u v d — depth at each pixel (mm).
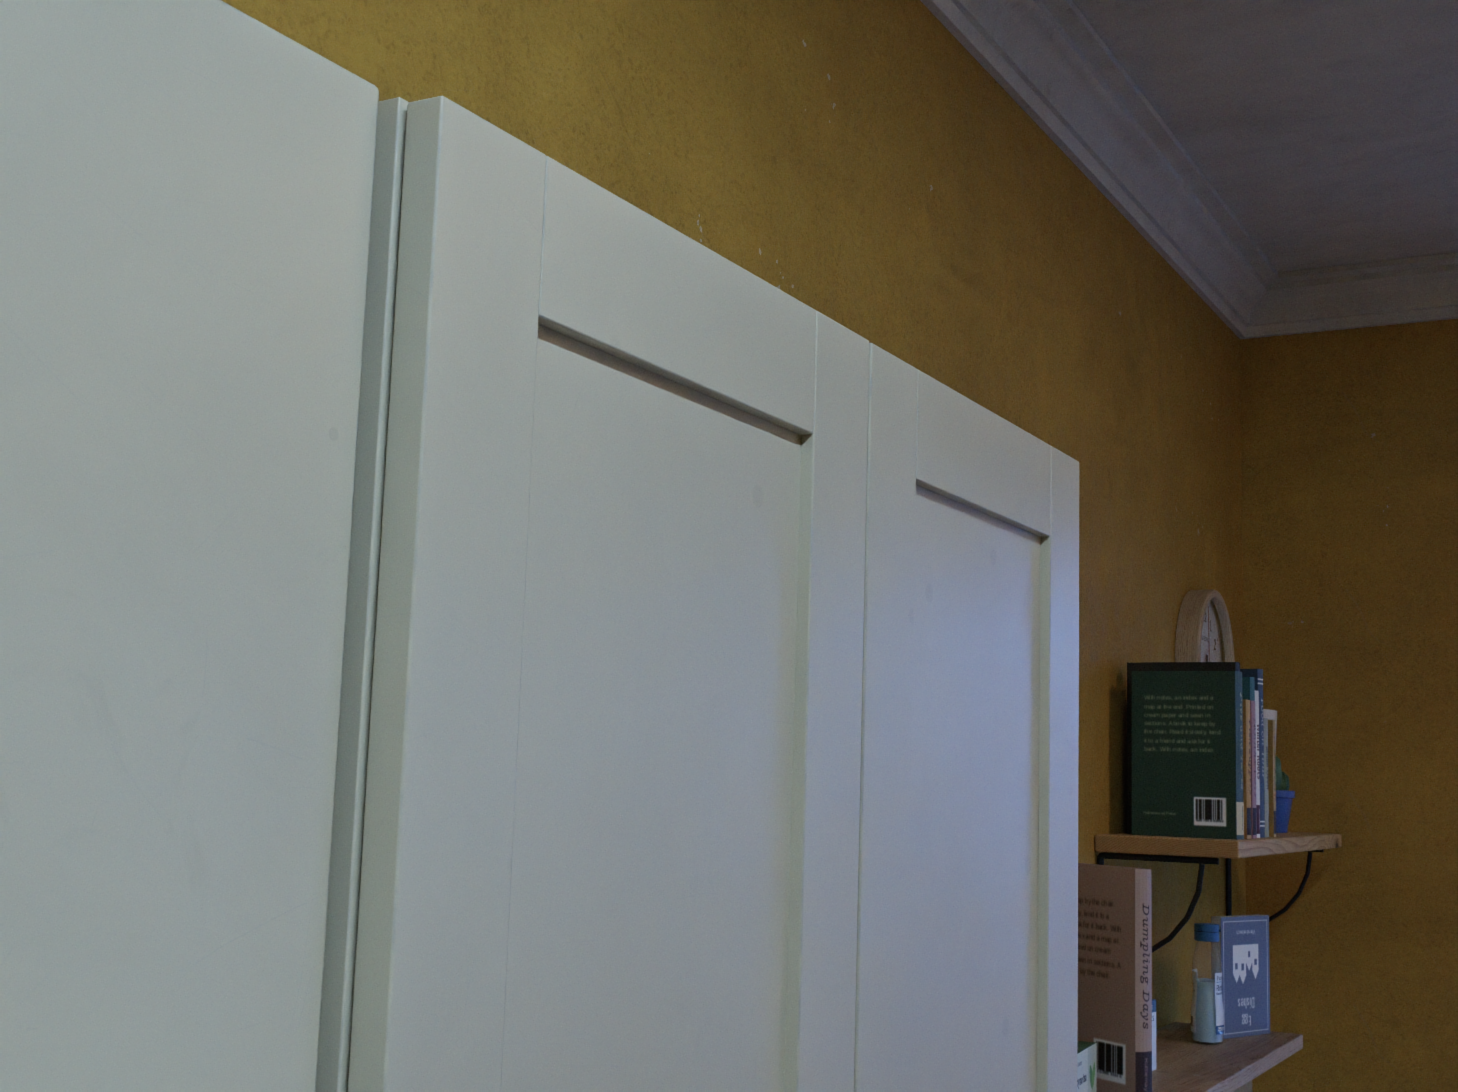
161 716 545
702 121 1485
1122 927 2020
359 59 1094
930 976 1057
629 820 763
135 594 538
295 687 599
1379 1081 3034
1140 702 2445
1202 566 2998
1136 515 2641
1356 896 3095
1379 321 3200
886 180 1835
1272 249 3096
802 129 1659
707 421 839
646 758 777
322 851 607
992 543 1184
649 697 782
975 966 1124
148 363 547
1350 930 3092
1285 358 3290
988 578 1174
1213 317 3146
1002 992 1166
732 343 849
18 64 508
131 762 534
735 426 864
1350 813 3119
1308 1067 3095
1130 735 2489
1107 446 2519
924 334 1912
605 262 749
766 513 890
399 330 647
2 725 494
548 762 710
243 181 586
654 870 780
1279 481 3263
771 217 1594
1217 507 3115
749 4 1572
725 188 1517
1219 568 3109
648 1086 768
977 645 1151
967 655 1134
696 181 1472
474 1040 647
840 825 935
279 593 594
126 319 539
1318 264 3174
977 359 2057
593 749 740
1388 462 3170
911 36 1913
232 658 573
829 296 1698
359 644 633
